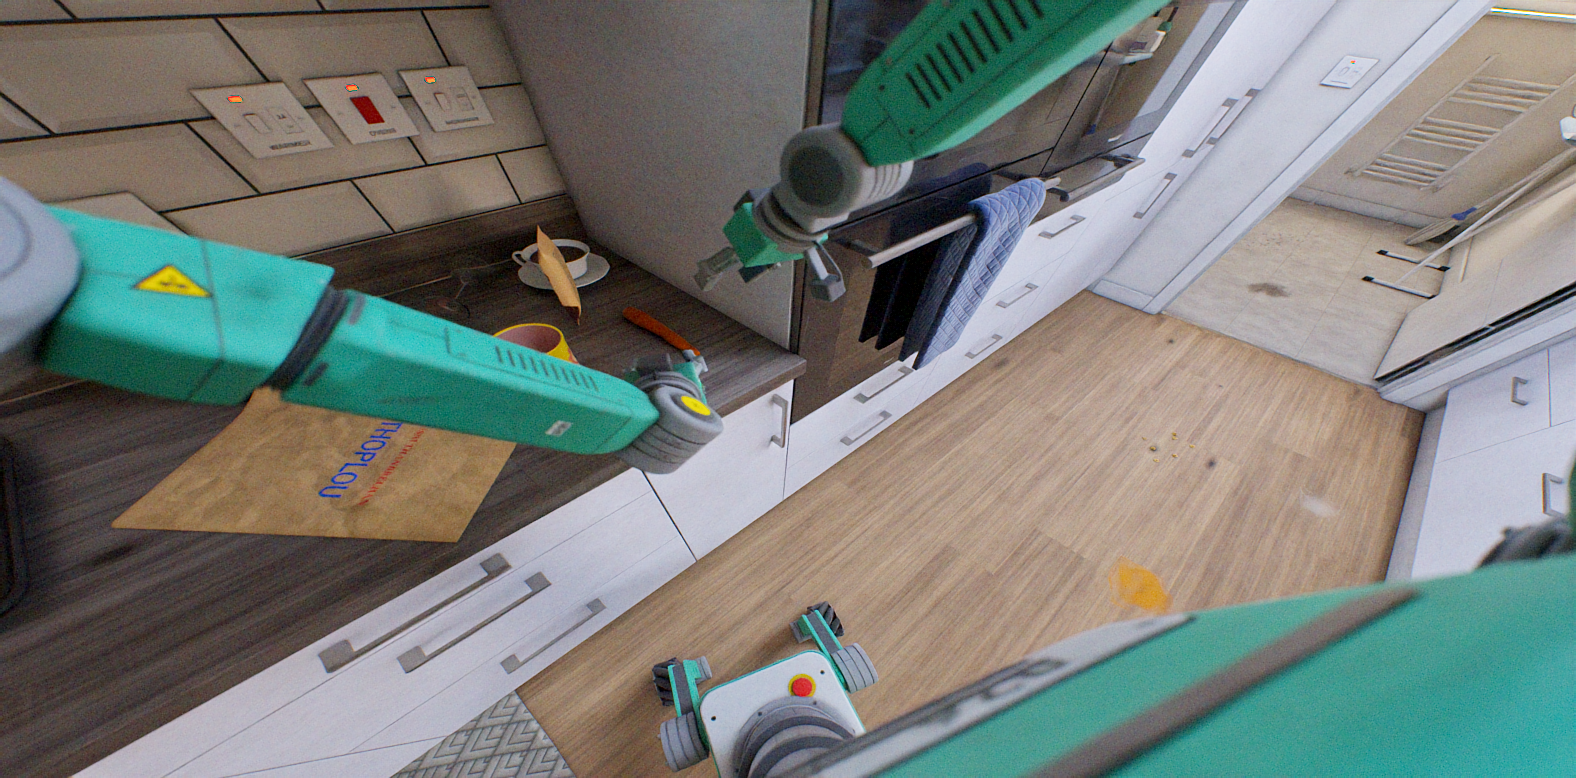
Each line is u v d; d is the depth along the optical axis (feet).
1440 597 0.307
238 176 1.949
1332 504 5.169
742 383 2.217
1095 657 0.486
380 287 2.540
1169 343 7.134
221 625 1.392
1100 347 6.986
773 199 1.263
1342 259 9.378
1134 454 5.550
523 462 1.847
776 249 1.353
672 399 1.249
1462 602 0.285
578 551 2.363
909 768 0.391
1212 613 0.525
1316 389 6.529
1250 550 4.727
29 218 0.489
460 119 2.255
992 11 0.709
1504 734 0.172
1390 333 7.592
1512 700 0.184
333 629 1.477
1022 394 6.193
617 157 2.229
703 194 1.985
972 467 5.308
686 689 2.925
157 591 1.451
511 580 2.130
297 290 0.680
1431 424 6.003
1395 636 0.272
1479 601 0.277
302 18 1.768
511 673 2.966
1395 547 4.798
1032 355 6.781
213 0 1.613
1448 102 9.332
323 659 1.607
